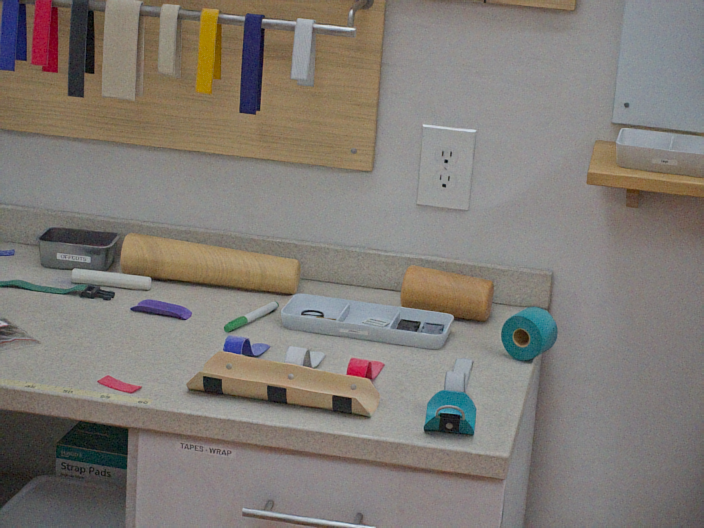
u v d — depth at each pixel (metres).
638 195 2.528
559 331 2.766
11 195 2.870
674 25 2.587
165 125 2.767
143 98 2.761
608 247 2.715
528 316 2.496
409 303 2.663
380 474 2.256
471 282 2.649
